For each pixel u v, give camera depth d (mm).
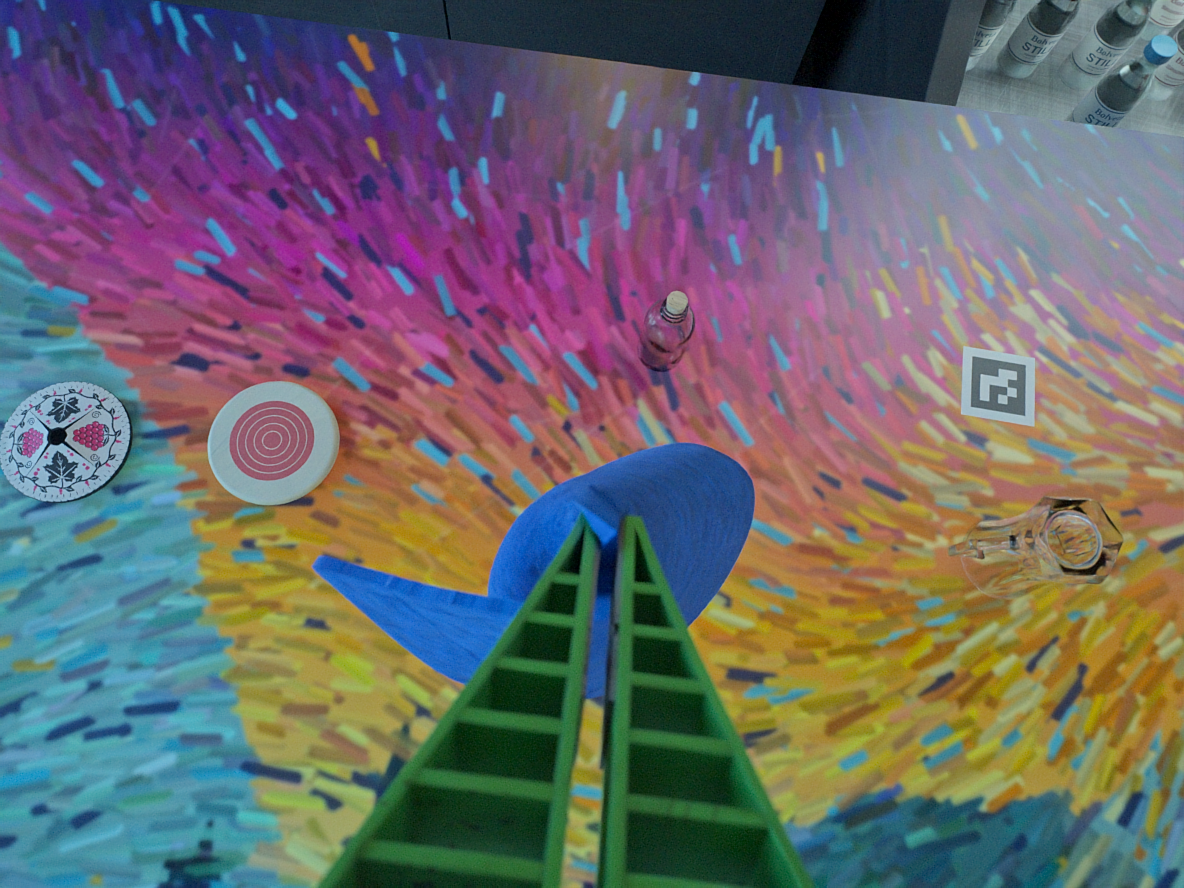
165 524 637
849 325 713
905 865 595
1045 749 622
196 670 608
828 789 607
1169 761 624
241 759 593
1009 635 645
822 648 635
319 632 620
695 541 311
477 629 237
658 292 713
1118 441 695
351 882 119
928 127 775
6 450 641
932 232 743
